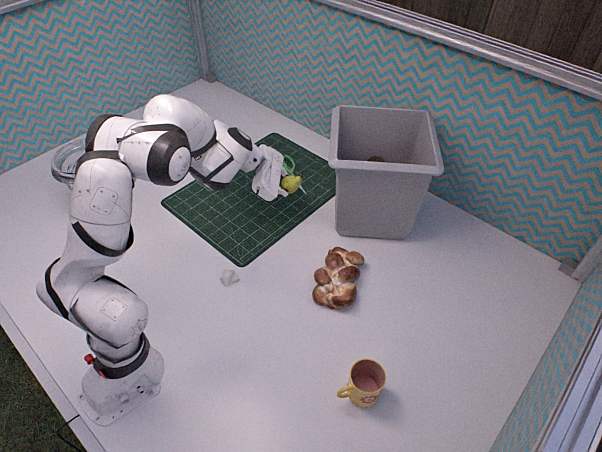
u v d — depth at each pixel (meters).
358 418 1.035
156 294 1.276
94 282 0.838
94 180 0.740
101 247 0.770
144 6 1.741
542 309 1.245
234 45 1.889
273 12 1.619
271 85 1.869
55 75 1.617
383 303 1.259
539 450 0.448
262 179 1.280
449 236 1.438
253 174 1.646
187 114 0.880
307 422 1.029
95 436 1.002
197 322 1.213
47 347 1.156
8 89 1.516
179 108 0.862
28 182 1.617
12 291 1.279
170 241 1.418
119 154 0.789
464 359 1.139
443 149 1.438
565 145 1.152
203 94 2.050
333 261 1.274
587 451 0.441
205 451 0.982
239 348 1.160
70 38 1.588
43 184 1.609
